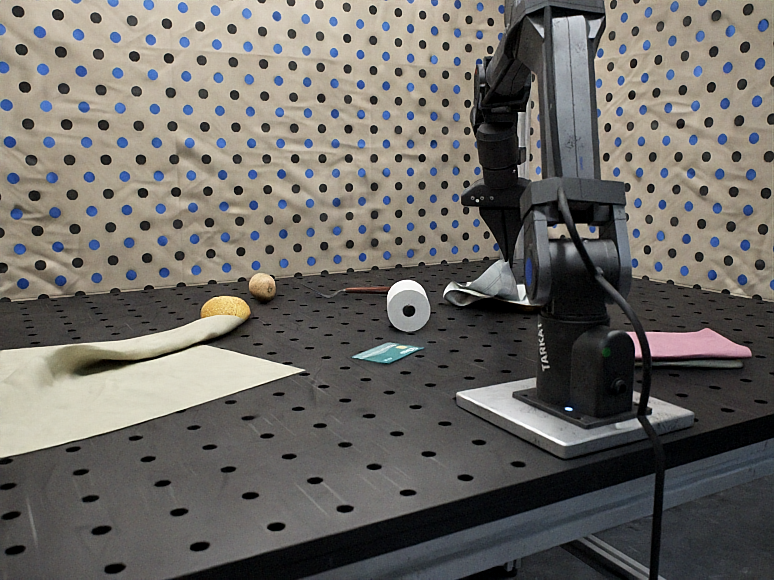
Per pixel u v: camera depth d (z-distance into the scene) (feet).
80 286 4.291
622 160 4.832
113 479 1.828
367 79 4.979
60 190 4.162
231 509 1.669
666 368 2.760
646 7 4.554
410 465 1.902
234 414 2.288
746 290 4.130
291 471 1.869
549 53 2.175
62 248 4.213
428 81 5.210
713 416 2.249
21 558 1.468
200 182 4.538
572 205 2.196
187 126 4.449
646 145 4.649
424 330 3.387
